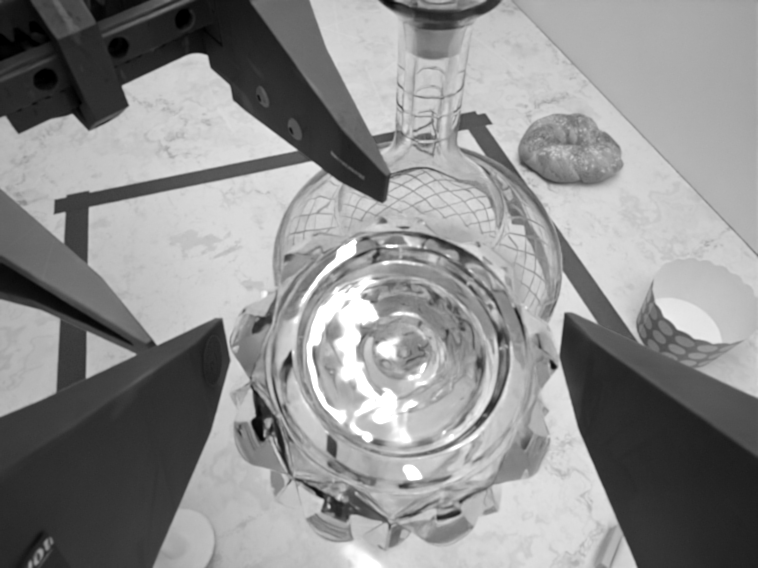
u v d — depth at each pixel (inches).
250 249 17.64
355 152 4.94
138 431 3.05
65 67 5.23
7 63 5.08
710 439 2.39
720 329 15.52
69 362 15.12
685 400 2.61
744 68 16.34
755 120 16.41
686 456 2.57
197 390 3.67
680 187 19.43
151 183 19.50
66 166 20.07
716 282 15.28
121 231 18.11
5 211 3.93
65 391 2.94
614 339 3.44
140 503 3.10
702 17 17.29
